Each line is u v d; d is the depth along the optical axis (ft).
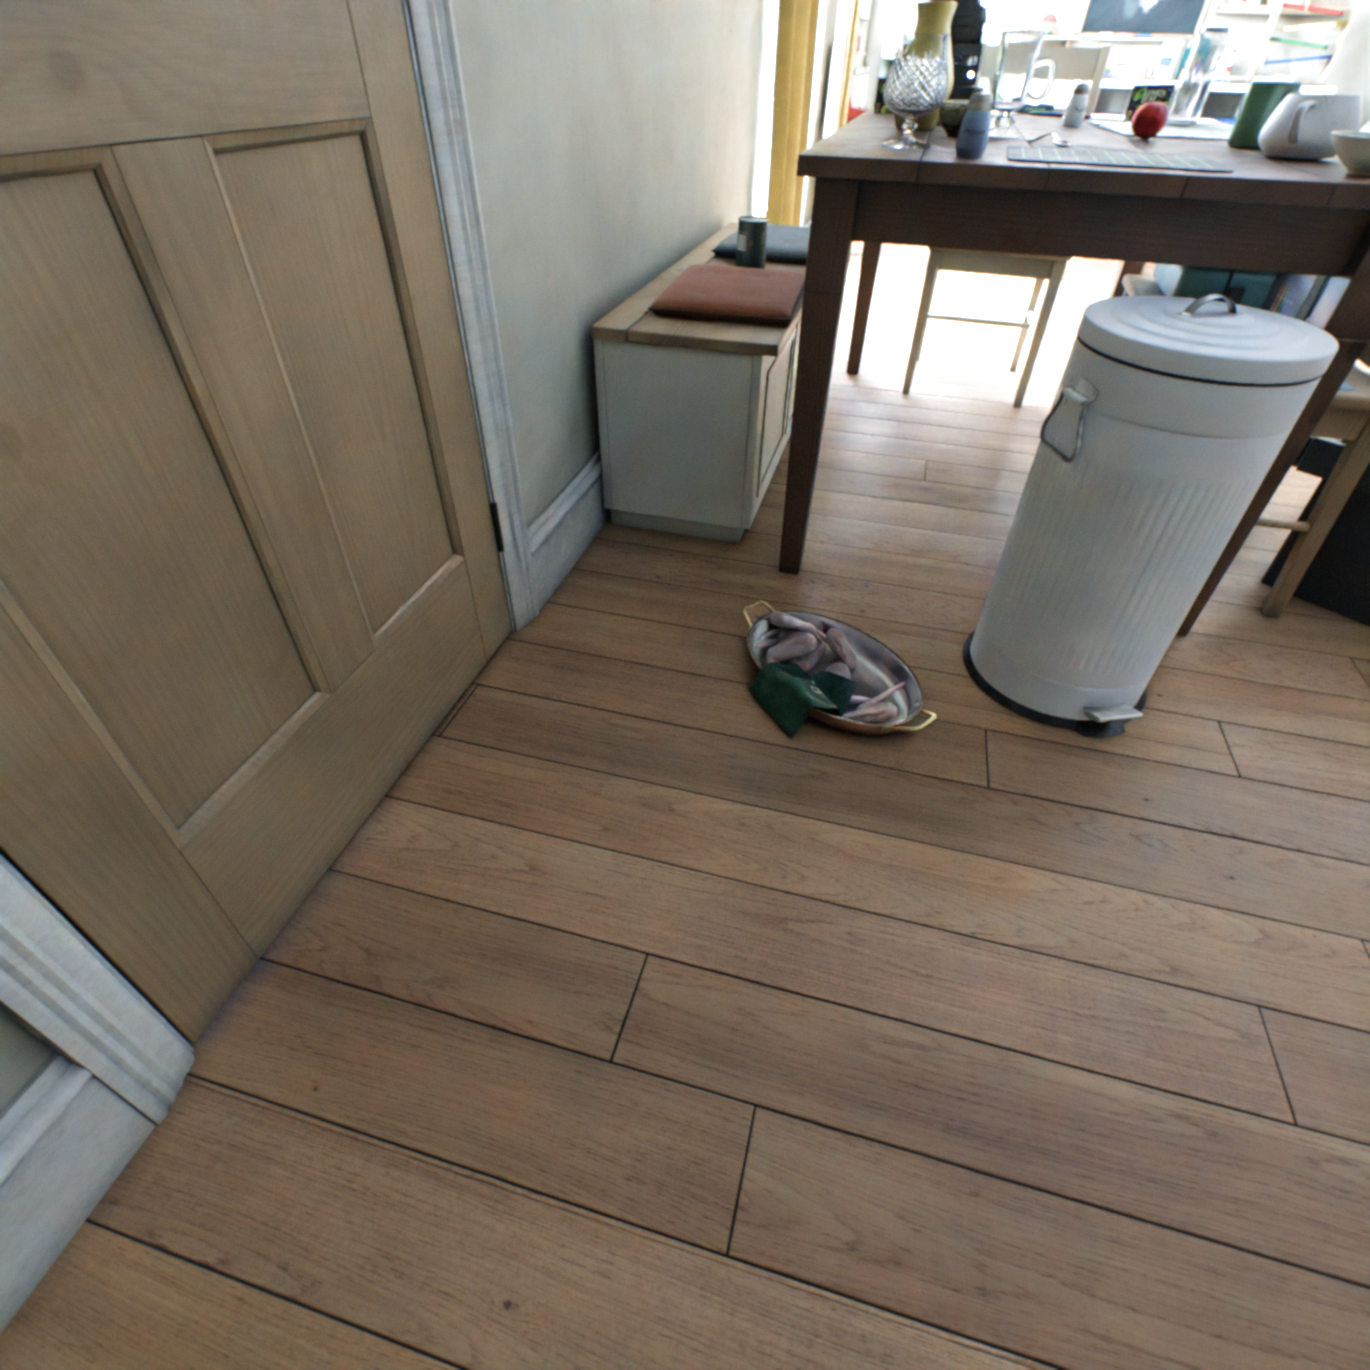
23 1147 2.067
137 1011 2.404
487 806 3.618
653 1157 2.486
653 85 5.232
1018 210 3.679
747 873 3.352
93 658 2.106
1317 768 3.924
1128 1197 2.427
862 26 15.919
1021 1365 2.111
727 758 3.897
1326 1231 2.367
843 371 8.670
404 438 3.295
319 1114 2.565
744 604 4.980
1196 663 4.588
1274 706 4.296
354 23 2.545
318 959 2.997
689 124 6.140
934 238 3.844
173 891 2.488
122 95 1.872
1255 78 15.212
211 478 2.371
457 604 3.948
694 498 5.375
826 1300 2.211
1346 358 3.624
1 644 1.837
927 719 4.153
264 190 2.362
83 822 2.132
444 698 4.001
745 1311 2.188
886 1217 2.372
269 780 2.831
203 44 2.049
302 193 2.508
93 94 1.808
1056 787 3.784
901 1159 2.497
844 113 11.787
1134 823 3.618
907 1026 2.840
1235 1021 2.878
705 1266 2.267
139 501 2.151
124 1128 2.403
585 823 3.550
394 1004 2.864
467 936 3.087
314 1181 2.416
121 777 2.223
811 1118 2.588
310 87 2.420
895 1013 2.876
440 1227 2.328
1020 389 7.749
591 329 4.761
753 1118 2.587
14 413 1.800
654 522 5.670
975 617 4.917
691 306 4.868
